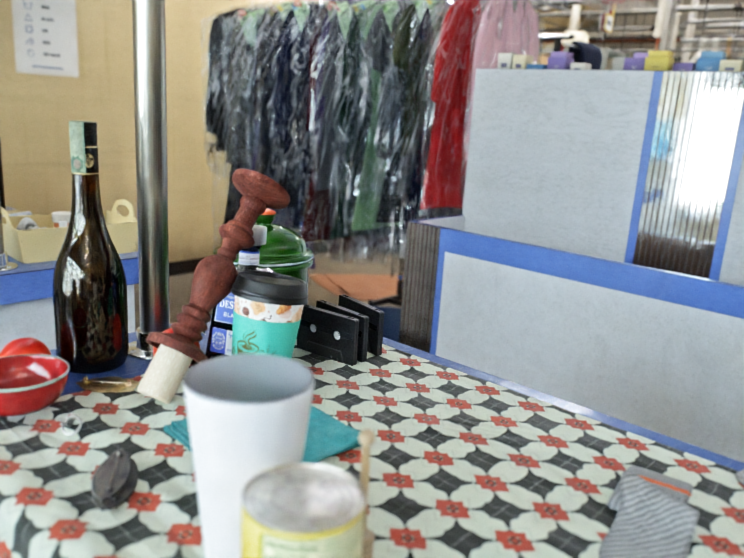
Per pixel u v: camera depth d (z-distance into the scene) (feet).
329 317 3.002
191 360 2.513
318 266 17.893
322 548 1.275
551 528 1.890
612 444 2.407
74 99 13.500
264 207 2.718
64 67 13.222
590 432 2.489
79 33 13.303
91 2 13.347
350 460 2.183
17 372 2.470
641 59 6.724
